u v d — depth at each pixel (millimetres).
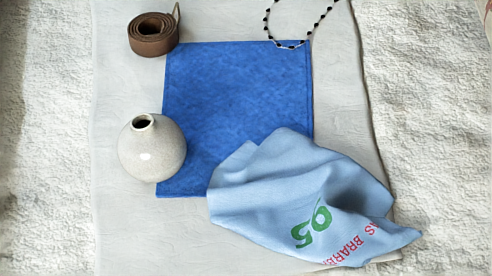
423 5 2269
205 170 2028
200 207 1984
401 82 2147
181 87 2153
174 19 2216
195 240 1941
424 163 2027
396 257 1901
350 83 2144
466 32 2220
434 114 2095
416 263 1899
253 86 2146
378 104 2116
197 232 1952
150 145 1951
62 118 2134
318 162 2016
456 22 2237
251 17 2265
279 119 2093
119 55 2216
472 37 2212
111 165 2049
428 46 2203
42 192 2027
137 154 1954
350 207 1960
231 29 2247
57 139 2102
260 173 2006
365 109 2103
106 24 2270
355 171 1983
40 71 2207
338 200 1939
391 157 2038
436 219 1952
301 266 1899
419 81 2146
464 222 1945
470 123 2079
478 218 1949
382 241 1896
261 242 1918
